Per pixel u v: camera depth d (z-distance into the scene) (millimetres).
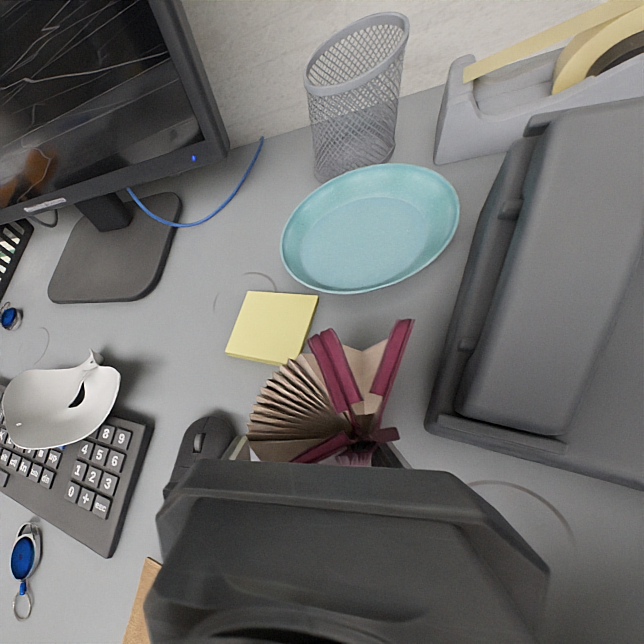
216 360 330
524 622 58
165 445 323
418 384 237
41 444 319
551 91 245
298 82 373
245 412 294
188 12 339
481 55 313
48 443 319
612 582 165
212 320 351
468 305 201
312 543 81
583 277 148
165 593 73
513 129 249
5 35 216
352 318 278
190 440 278
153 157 277
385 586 67
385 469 105
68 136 279
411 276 267
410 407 235
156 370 364
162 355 367
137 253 432
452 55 318
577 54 215
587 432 169
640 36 199
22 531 367
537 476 192
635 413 161
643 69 202
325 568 73
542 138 172
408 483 96
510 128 249
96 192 337
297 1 310
